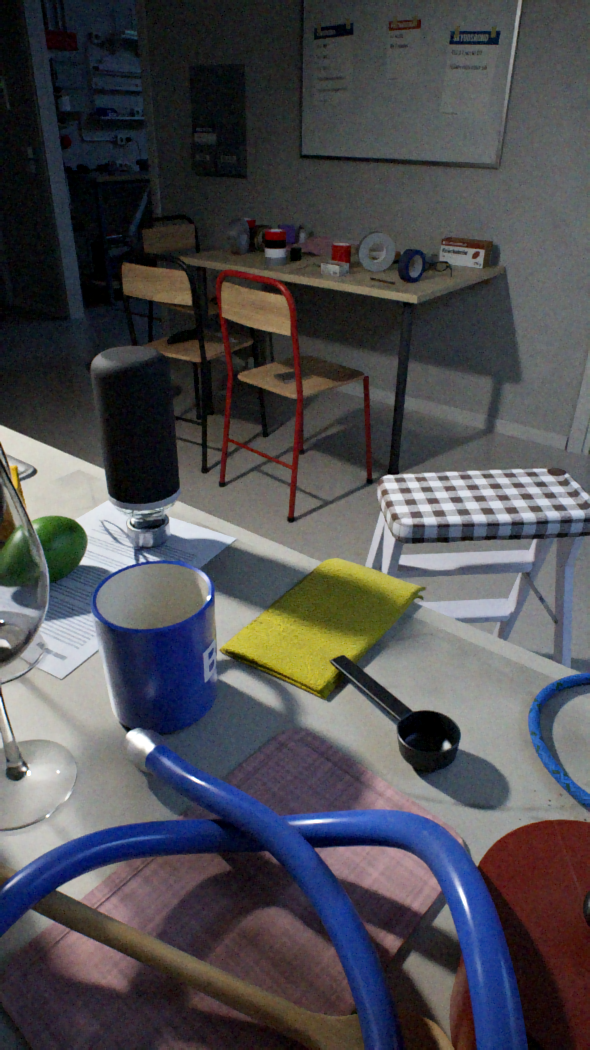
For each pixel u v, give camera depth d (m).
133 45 5.460
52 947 0.353
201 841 0.378
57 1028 0.322
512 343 3.085
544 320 2.961
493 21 2.628
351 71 3.033
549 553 2.370
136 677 0.449
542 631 2.005
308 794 0.435
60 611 0.597
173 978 0.324
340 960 0.329
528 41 2.595
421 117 2.930
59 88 4.869
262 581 0.641
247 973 0.344
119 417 0.598
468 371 3.268
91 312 5.192
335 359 3.710
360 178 3.218
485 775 0.454
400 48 2.871
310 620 0.584
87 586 0.629
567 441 3.108
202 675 0.471
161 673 0.448
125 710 0.471
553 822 0.323
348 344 3.621
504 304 3.039
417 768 0.458
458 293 3.147
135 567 0.492
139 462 0.620
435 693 0.519
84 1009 0.329
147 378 0.587
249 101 3.414
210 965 0.327
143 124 5.754
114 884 0.383
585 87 2.542
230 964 0.347
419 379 3.445
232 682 0.526
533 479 1.404
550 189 2.747
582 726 0.493
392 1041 0.295
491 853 0.309
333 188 3.322
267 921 0.366
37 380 3.843
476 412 3.326
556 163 2.698
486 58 2.691
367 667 0.543
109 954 0.351
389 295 2.504
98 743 0.473
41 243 4.862
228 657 0.550
